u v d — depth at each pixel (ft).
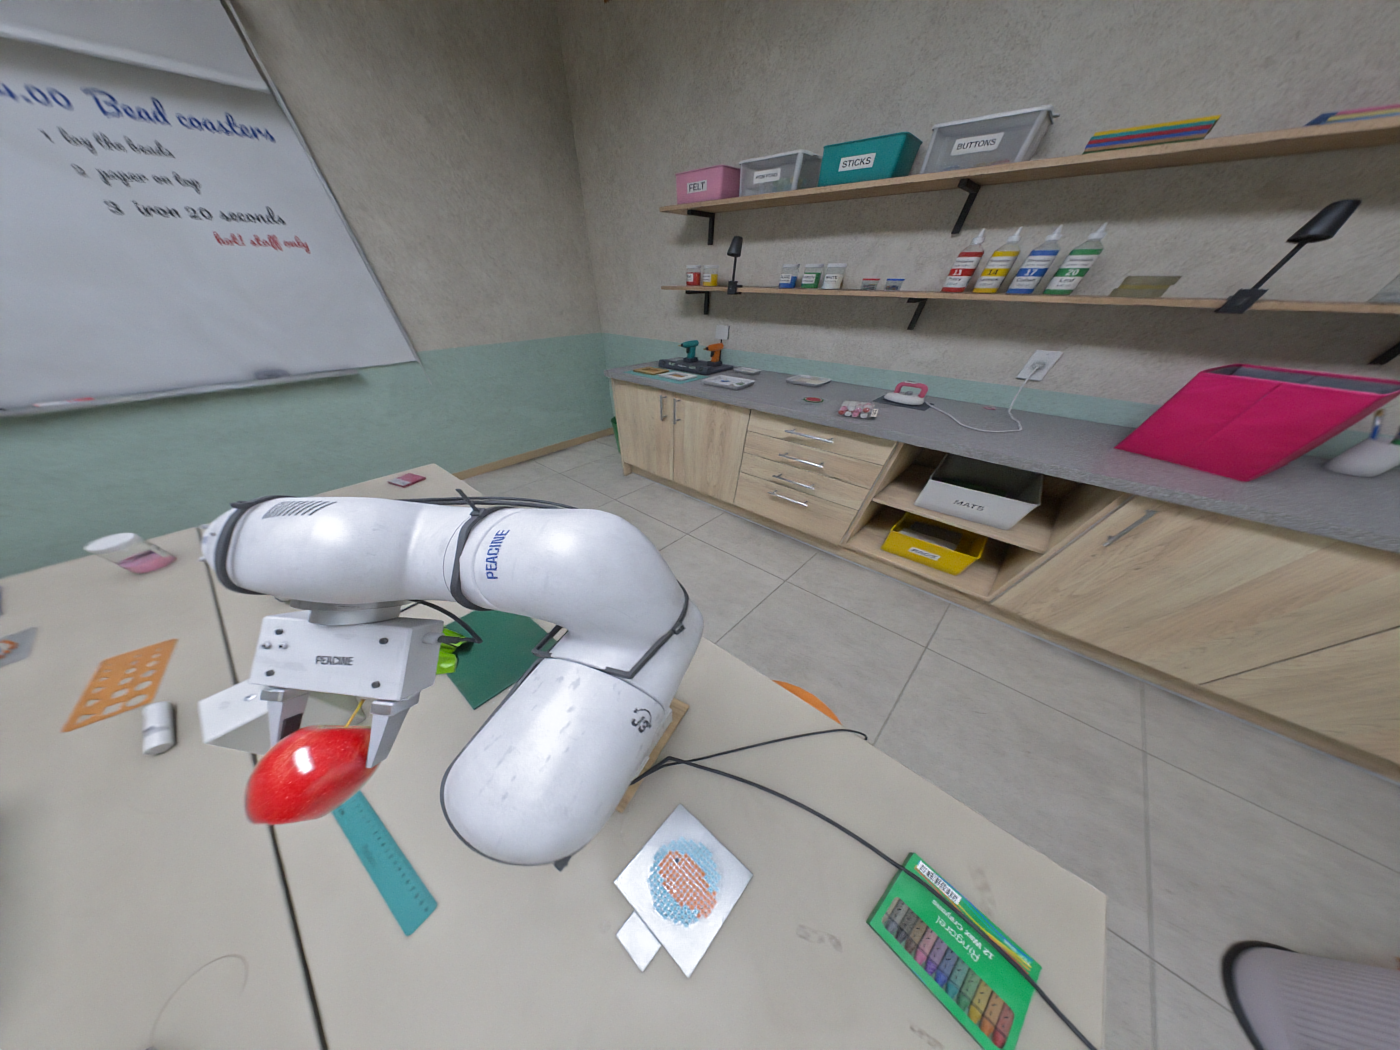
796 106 4.335
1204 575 3.222
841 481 4.967
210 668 2.066
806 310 5.588
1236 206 3.046
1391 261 2.798
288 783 0.794
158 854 1.405
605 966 1.183
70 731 1.780
